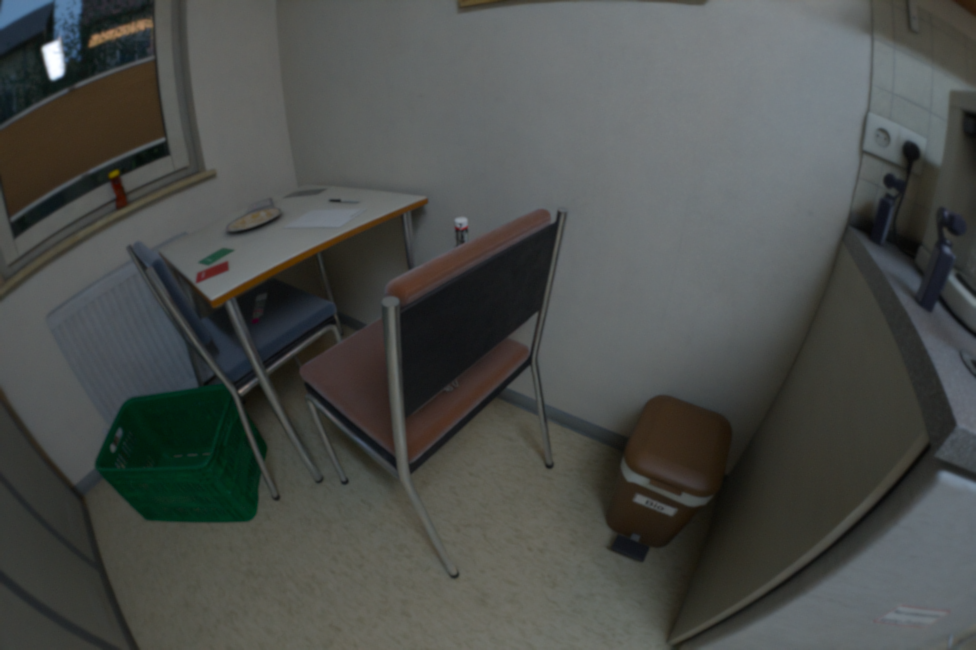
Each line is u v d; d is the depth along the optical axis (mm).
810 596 315
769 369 811
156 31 757
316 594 814
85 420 901
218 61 1001
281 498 1064
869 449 296
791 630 364
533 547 963
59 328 723
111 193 897
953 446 150
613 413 1184
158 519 896
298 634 705
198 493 869
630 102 709
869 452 293
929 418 192
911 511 193
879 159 442
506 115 885
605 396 1169
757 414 883
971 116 178
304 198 1243
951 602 143
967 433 137
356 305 1746
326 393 822
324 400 849
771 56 488
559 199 931
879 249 446
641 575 861
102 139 787
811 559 338
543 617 790
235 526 951
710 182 702
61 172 676
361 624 758
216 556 849
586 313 1059
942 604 156
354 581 862
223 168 1226
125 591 631
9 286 520
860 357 399
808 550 337
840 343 493
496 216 1065
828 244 599
